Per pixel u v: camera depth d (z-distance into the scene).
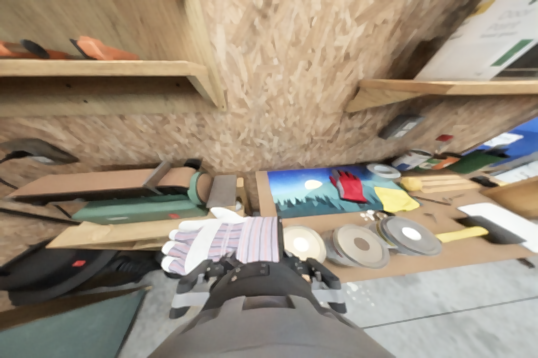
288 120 0.429
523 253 0.346
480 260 0.333
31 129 0.369
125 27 0.225
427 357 0.636
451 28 0.274
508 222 0.409
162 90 0.298
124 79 0.274
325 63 0.305
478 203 0.480
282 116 0.414
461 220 0.408
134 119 0.374
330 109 0.410
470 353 0.645
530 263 0.941
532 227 0.395
